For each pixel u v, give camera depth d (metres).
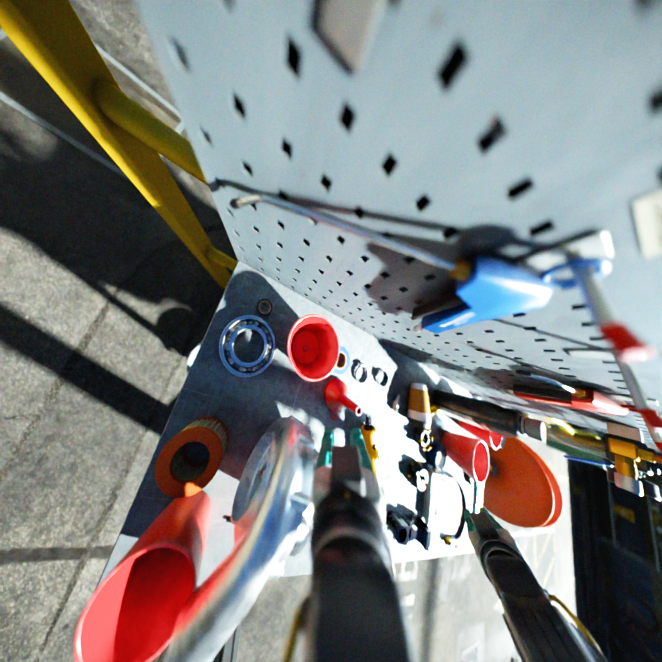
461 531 0.510
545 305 0.144
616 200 0.076
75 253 0.764
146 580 0.195
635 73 0.051
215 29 0.075
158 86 0.970
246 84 0.088
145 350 0.839
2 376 0.644
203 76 0.091
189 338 0.925
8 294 0.669
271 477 0.179
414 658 0.067
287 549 0.162
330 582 0.081
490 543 0.246
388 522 0.389
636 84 0.052
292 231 0.183
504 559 0.222
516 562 0.215
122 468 0.764
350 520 0.105
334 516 0.109
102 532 0.719
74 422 0.713
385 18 0.059
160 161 0.355
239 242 0.248
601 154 0.067
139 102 0.920
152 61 0.968
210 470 0.231
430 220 0.117
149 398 0.829
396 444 0.436
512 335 0.201
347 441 0.374
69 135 0.786
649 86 0.052
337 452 0.146
